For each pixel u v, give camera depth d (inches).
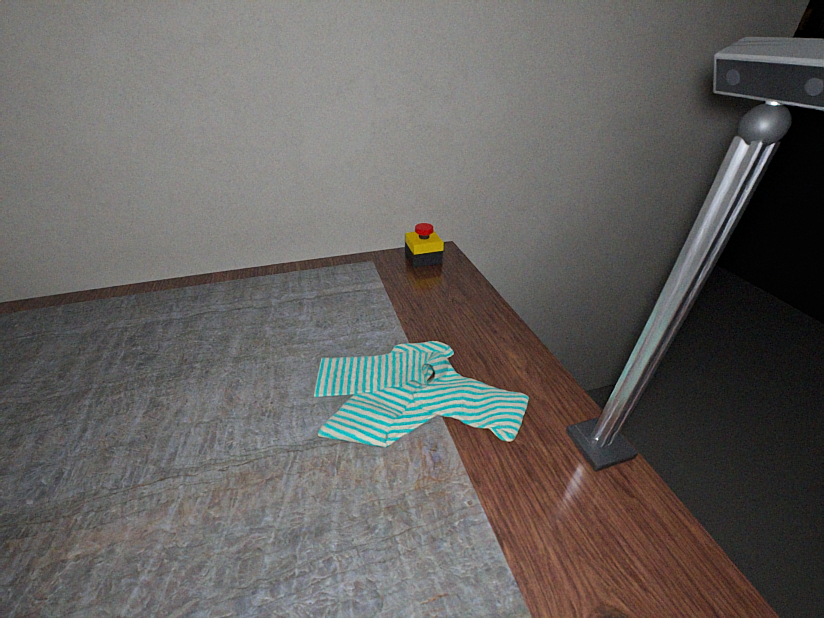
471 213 36.24
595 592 12.80
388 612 12.33
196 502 15.29
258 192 29.88
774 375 64.96
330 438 17.66
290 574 13.22
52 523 14.39
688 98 35.04
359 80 27.17
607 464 16.42
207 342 23.58
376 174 31.59
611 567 13.43
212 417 18.85
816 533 43.00
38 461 16.59
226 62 24.43
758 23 32.34
